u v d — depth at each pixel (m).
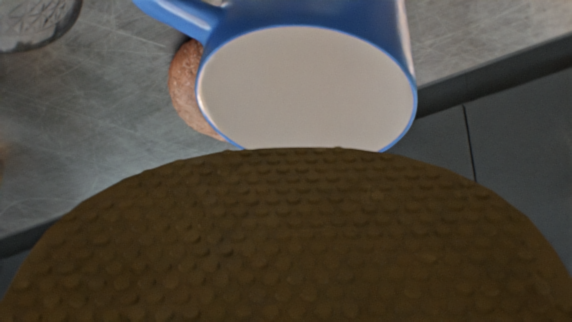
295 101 0.330
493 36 0.410
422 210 0.134
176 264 0.121
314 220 0.131
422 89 1.906
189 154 0.524
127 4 0.390
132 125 0.492
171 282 0.116
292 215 0.134
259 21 0.249
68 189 0.572
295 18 0.245
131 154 0.525
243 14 0.256
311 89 0.333
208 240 0.127
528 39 0.413
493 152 1.623
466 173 1.638
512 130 1.620
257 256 0.123
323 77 0.336
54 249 0.126
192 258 0.123
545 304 0.108
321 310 0.108
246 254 0.123
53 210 0.604
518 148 1.591
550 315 0.107
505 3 0.387
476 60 0.429
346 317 0.108
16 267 2.495
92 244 0.127
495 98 1.685
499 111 1.662
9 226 0.631
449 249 0.123
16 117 0.484
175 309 0.111
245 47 0.324
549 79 1.625
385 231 0.128
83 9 0.393
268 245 0.124
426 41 0.415
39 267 0.121
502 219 0.131
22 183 0.564
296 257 0.122
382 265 0.119
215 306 0.111
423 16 0.396
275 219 0.132
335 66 0.337
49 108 0.475
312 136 0.322
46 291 0.116
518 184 1.552
